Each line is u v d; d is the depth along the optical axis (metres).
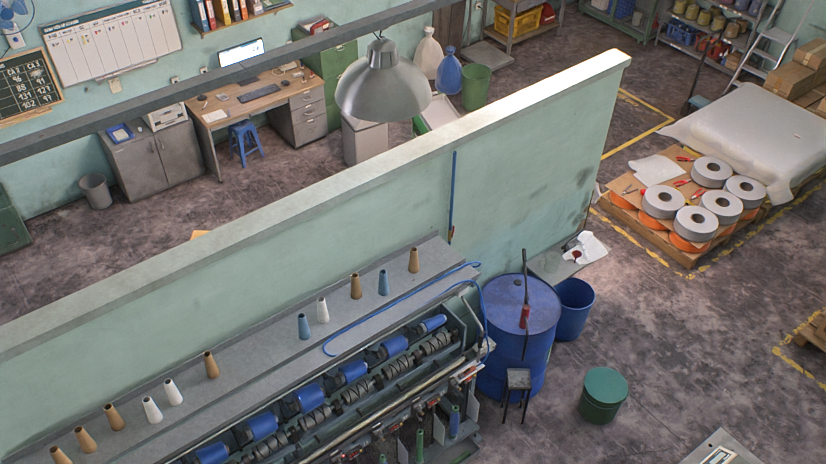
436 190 4.110
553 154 4.677
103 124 2.289
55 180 6.826
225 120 6.787
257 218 3.450
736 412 5.327
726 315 5.996
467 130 3.961
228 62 7.033
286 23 7.378
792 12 8.021
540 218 5.092
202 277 3.364
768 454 5.080
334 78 7.420
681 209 6.351
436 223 4.311
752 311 6.026
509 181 4.540
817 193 7.114
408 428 5.241
